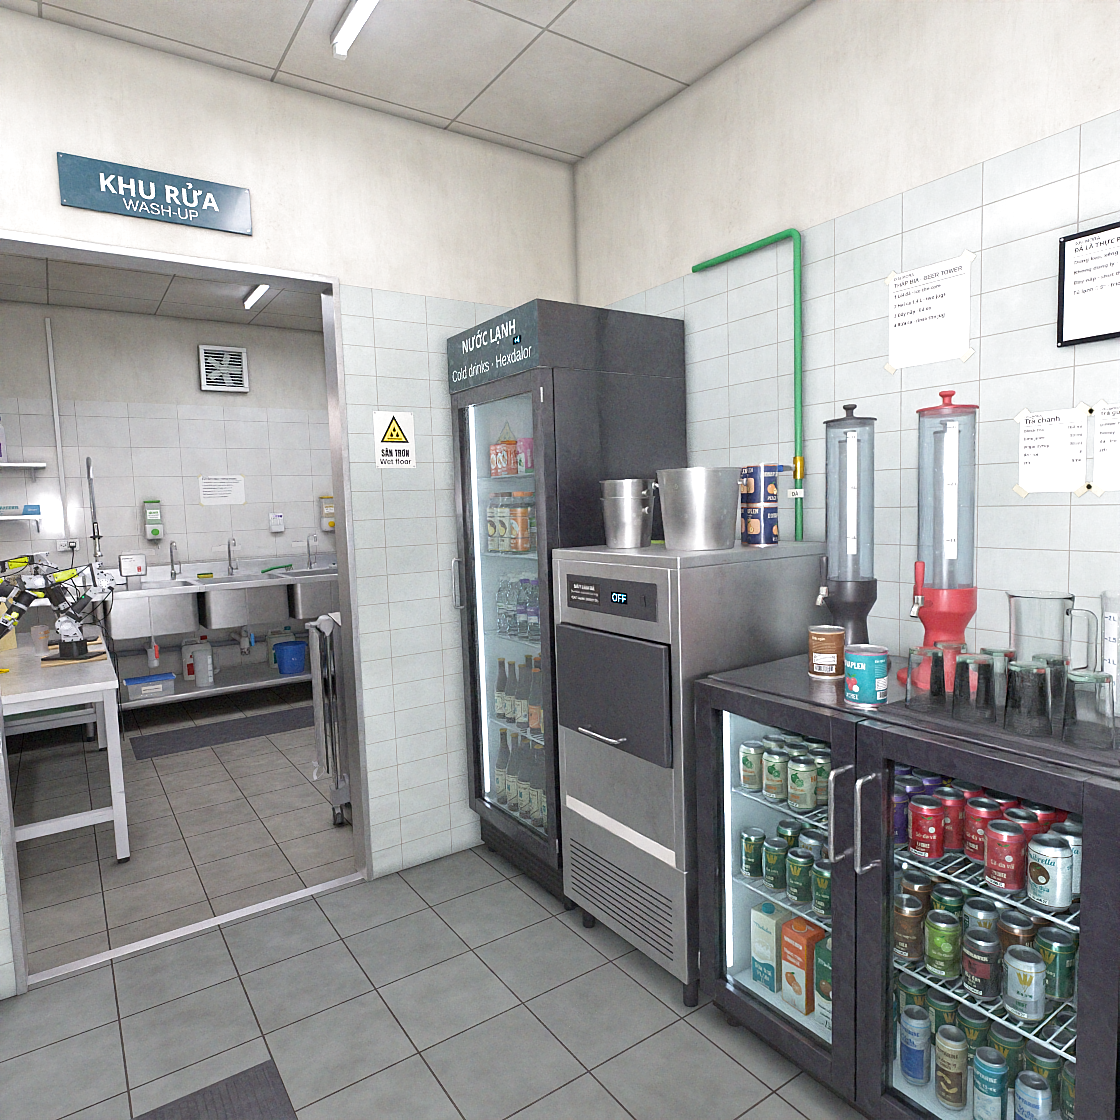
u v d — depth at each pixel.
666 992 2.030
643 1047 1.829
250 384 5.468
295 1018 1.974
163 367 5.145
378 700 2.671
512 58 2.279
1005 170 1.692
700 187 2.458
